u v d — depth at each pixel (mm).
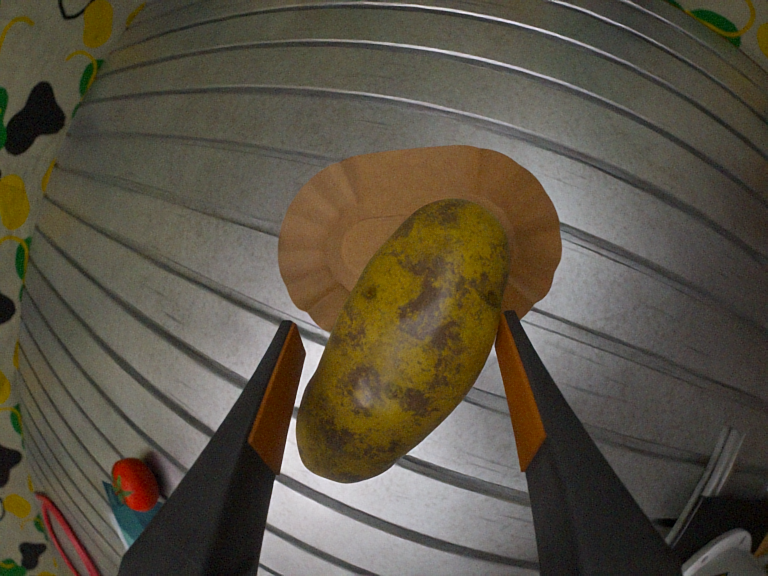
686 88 167
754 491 122
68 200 317
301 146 232
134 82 304
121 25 337
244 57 257
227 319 234
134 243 282
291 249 210
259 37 257
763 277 145
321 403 88
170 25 305
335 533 205
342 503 218
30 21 157
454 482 195
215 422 232
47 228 332
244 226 237
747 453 134
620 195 182
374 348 85
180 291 247
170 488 241
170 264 267
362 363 85
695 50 162
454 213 92
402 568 193
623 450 169
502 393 191
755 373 142
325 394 88
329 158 231
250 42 259
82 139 326
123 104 303
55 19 201
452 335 83
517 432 75
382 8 238
